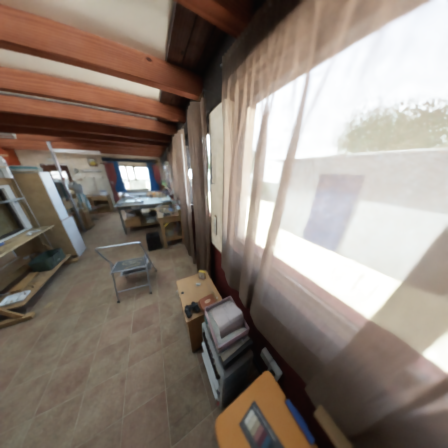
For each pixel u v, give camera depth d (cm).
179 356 121.5
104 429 82.1
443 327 23.4
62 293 179.5
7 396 90.9
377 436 35.8
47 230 206.2
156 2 62.4
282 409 51.2
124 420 86.2
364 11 25.9
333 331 45.3
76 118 167.1
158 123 213.5
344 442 38.5
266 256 66.2
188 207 203.3
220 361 77.0
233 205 86.1
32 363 110.0
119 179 553.5
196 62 97.1
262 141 57.0
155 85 100.6
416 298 26.5
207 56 91.5
